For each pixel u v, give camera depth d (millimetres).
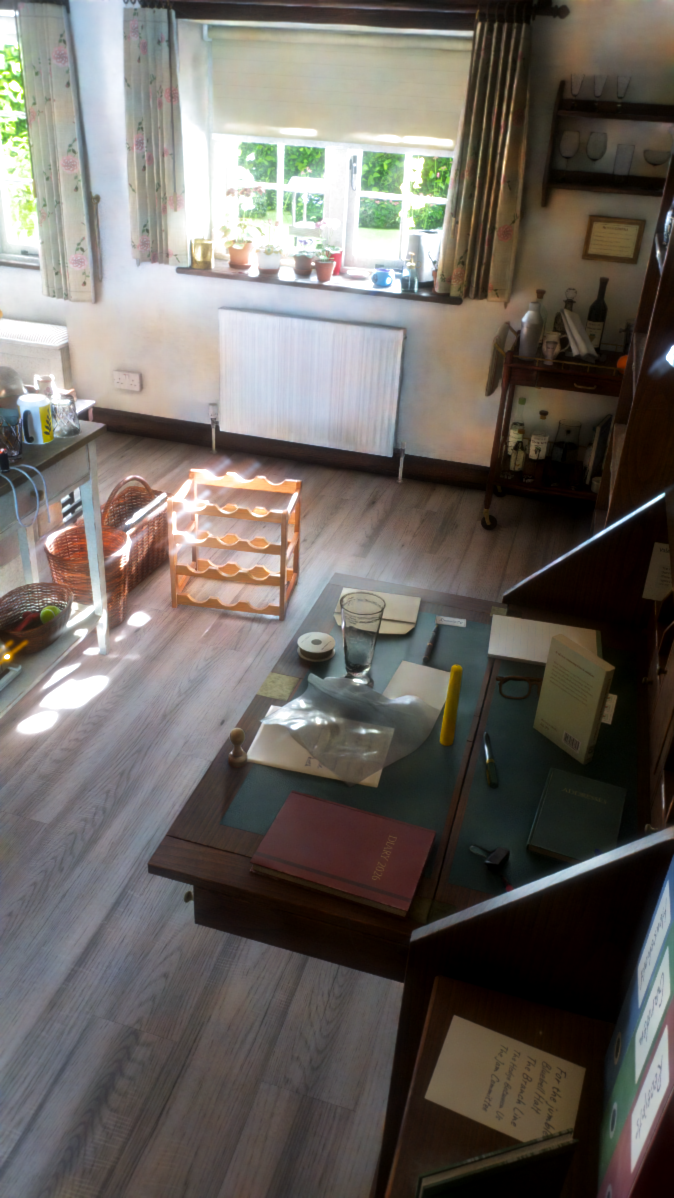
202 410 4619
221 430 4545
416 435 4352
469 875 1194
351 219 4295
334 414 4326
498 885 1182
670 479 2201
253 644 3069
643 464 2202
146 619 3173
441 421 4282
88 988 1879
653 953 822
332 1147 1623
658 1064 691
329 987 1912
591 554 1745
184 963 1945
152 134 3896
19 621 2801
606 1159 841
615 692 1586
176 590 3224
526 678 1543
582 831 1255
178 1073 1729
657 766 1333
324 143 4095
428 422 4303
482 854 1229
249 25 3908
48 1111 1652
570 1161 806
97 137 4108
